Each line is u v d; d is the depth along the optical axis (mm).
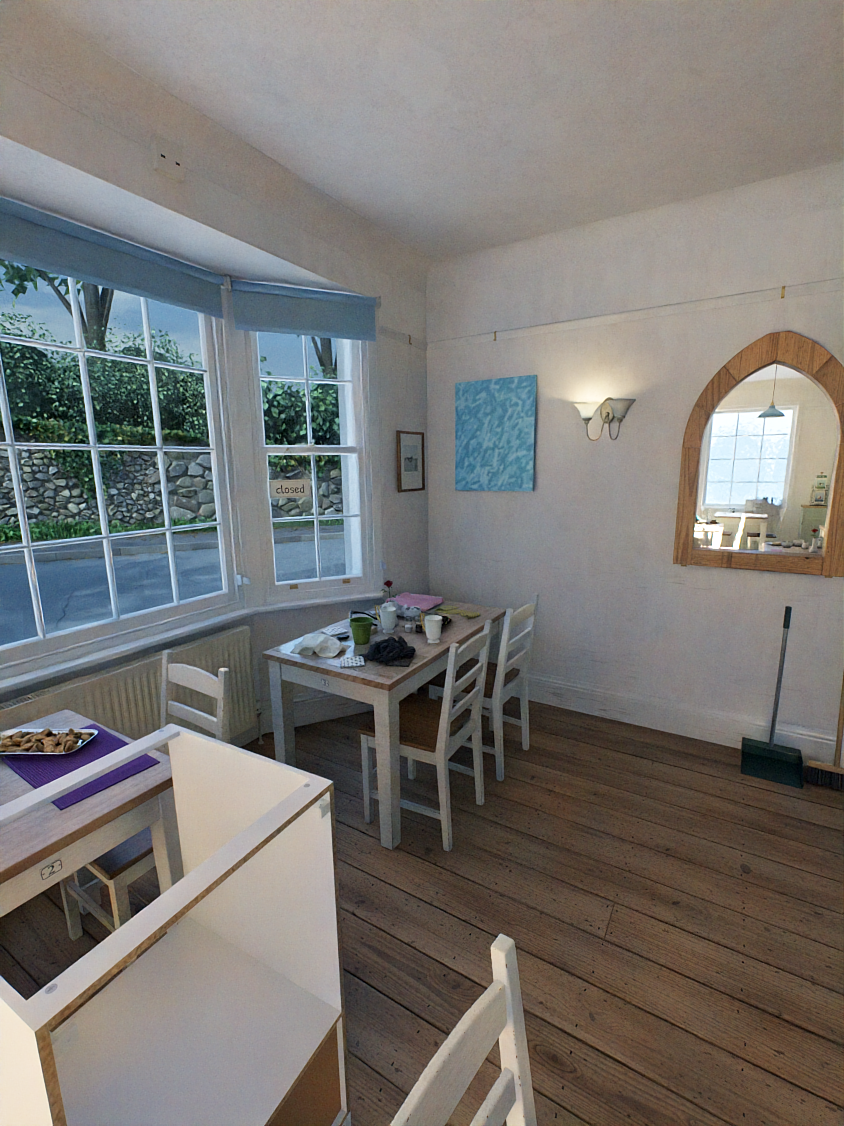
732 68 1641
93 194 1770
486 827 2261
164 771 1415
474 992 1555
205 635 2693
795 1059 1370
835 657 2570
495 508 3382
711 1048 1398
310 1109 1058
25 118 1497
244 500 2808
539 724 3148
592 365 2923
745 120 1893
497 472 3283
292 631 3067
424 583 3696
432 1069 606
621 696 3140
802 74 1671
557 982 1582
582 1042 1424
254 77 1652
